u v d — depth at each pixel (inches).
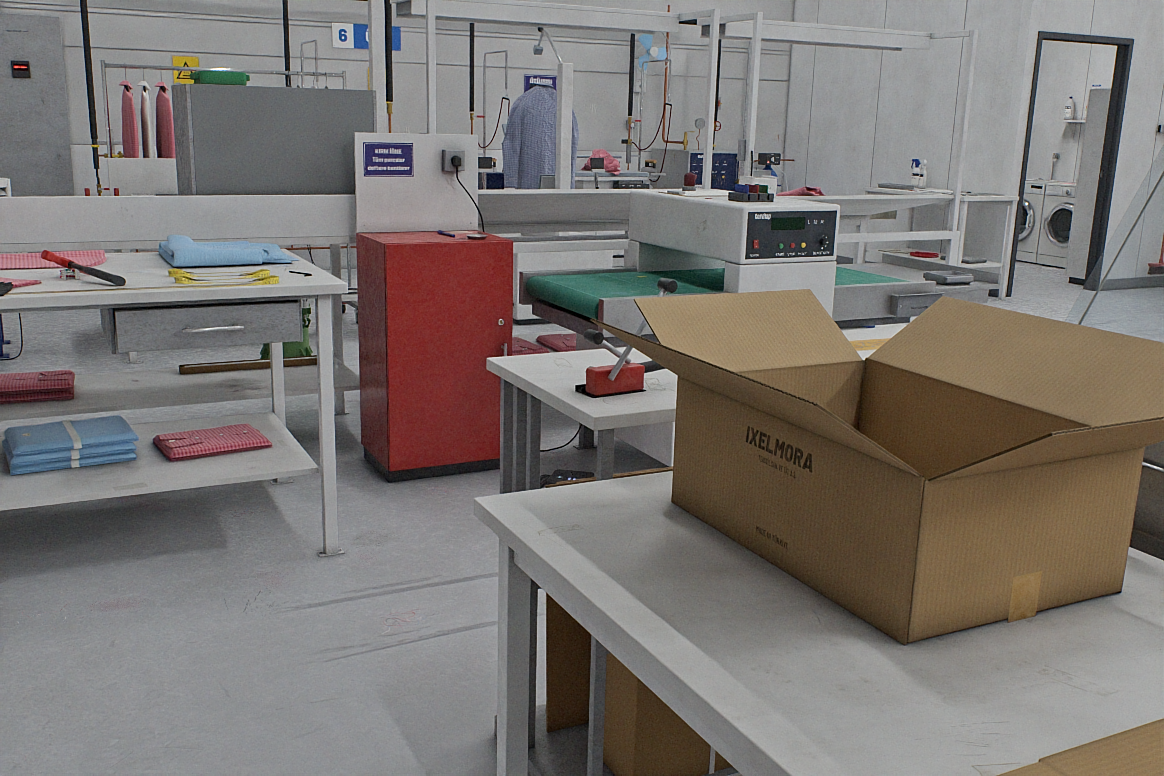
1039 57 347.04
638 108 422.77
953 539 49.29
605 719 90.68
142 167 249.47
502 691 69.06
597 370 78.38
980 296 181.98
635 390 80.42
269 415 159.42
